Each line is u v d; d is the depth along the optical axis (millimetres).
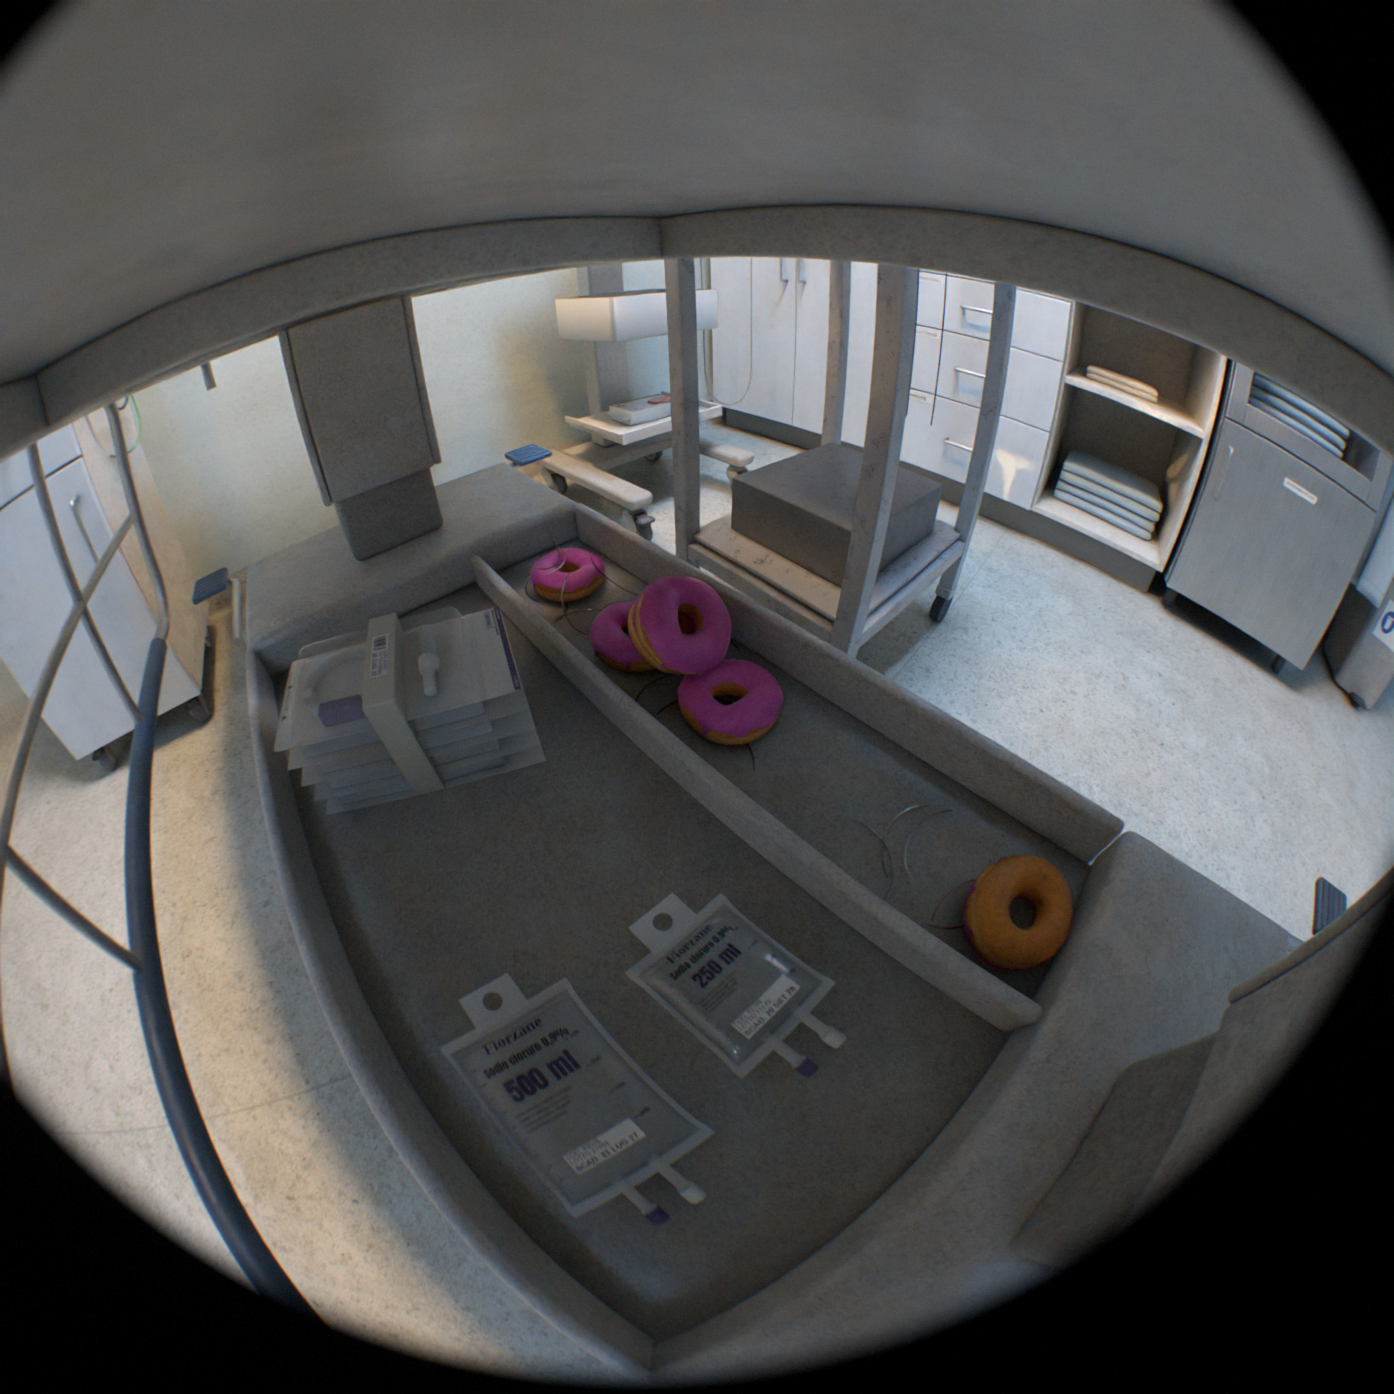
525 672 563
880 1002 241
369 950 286
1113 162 74
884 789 399
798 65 83
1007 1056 158
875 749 439
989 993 194
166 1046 111
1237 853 324
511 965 290
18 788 113
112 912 379
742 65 87
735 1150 162
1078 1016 142
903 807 380
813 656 488
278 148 85
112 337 197
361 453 588
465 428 1464
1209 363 637
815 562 758
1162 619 855
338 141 99
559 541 785
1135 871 209
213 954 401
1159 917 168
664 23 65
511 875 357
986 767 354
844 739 454
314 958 226
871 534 558
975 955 250
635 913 329
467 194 235
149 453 846
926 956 235
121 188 53
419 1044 225
